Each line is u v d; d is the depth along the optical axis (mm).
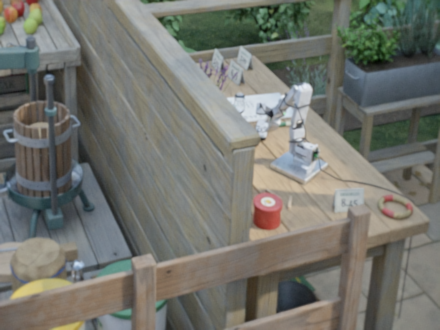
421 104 3992
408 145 4367
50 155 2895
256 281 2428
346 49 4179
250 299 2489
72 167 3258
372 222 2542
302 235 2184
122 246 3059
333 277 3697
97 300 1967
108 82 3291
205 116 2215
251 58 3557
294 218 2540
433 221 4159
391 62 4049
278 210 2458
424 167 4656
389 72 3889
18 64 3110
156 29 2745
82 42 3684
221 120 2158
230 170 2113
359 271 2304
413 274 3748
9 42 3614
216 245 2280
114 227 3167
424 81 4009
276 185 2713
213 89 2333
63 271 2573
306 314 2301
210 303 2377
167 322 2833
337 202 2577
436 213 4228
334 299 2341
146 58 2750
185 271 2053
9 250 2888
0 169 3593
